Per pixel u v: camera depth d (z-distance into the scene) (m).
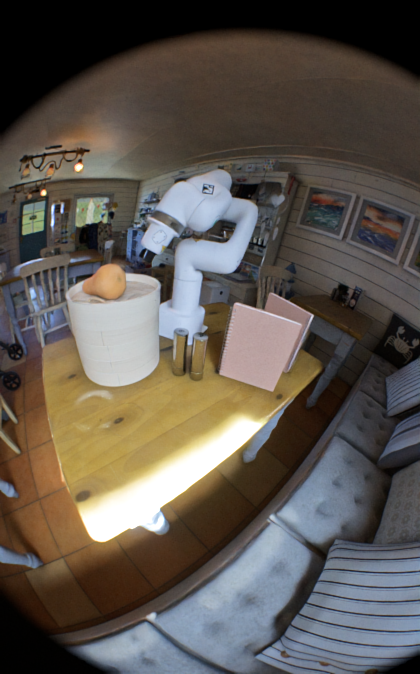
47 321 1.568
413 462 0.515
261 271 1.511
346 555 0.293
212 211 0.308
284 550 0.362
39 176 1.122
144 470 0.260
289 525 0.442
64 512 0.520
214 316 0.741
